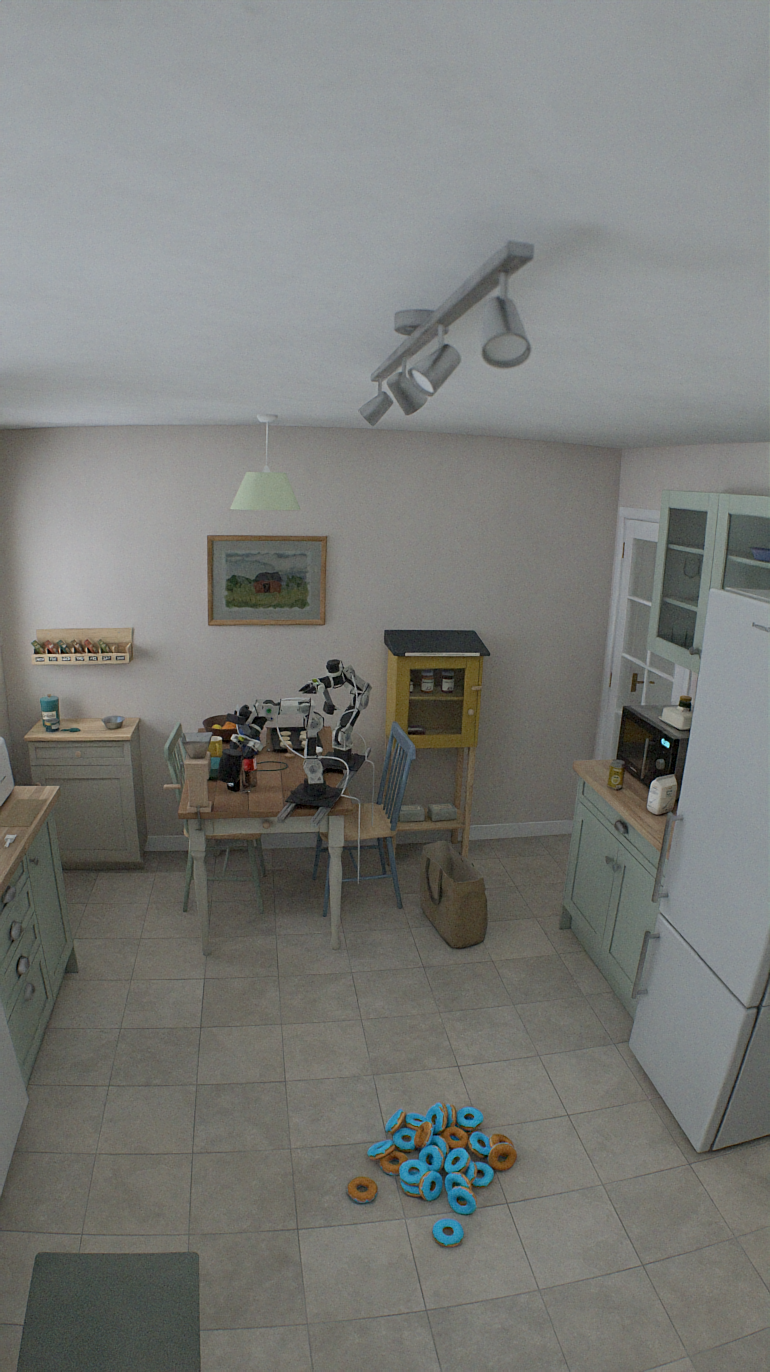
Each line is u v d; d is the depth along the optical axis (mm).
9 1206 1880
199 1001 2998
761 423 2267
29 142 509
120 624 3879
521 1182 2171
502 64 419
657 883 2490
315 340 1495
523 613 4288
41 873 2691
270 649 4076
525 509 4115
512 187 648
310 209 731
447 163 601
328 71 438
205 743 3028
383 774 3967
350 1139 2335
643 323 1163
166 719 4074
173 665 3998
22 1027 2296
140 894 3789
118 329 1330
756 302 939
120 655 3805
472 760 4168
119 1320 1577
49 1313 1552
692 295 957
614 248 802
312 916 3712
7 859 2254
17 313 1129
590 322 1200
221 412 3054
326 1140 2324
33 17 327
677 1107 2365
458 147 565
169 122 507
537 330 1303
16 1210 1871
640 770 3168
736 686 2131
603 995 3153
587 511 4184
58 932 2863
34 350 1478
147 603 3877
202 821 3116
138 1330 1558
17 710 3894
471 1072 2682
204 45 393
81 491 3643
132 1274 1729
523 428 3370
